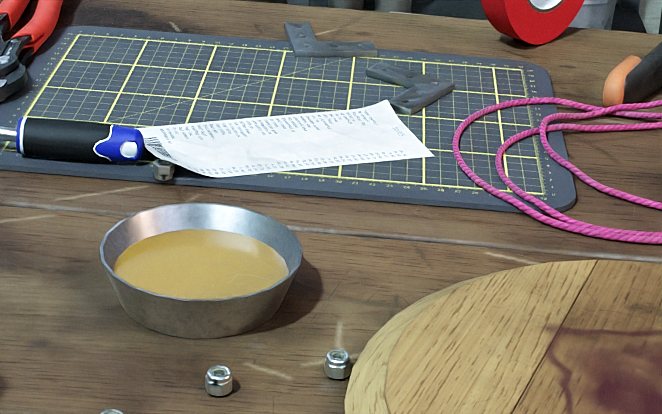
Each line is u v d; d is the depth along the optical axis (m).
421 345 0.628
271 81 0.961
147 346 0.661
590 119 0.948
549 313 0.661
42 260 0.728
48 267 0.722
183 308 0.655
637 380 0.614
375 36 1.069
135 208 0.786
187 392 0.629
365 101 0.939
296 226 0.780
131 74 0.957
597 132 0.926
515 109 0.943
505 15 1.033
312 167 0.839
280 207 0.799
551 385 0.606
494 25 1.058
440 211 0.807
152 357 0.652
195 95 0.930
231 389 0.629
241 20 1.083
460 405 0.588
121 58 0.982
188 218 0.739
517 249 0.775
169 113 0.900
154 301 0.657
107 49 0.997
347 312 0.700
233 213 0.739
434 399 0.591
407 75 0.974
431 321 0.648
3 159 0.824
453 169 0.850
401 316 0.664
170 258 0.709
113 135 0.818
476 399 0.593
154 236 0.729
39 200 0.788
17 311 0.681
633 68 0.968
